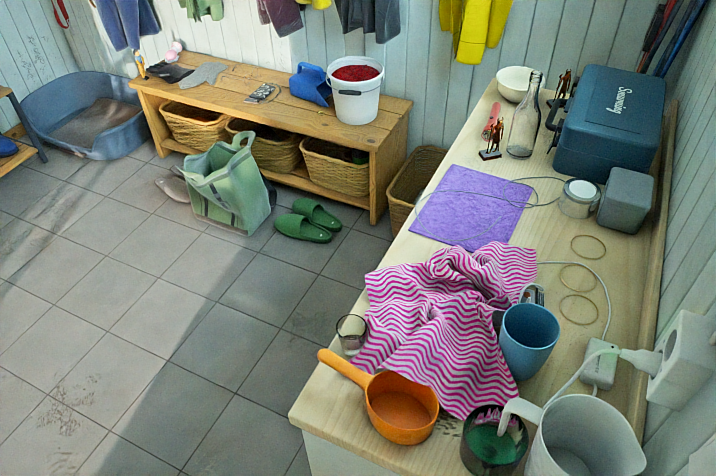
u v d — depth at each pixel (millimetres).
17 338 2002
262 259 2273
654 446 669
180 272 2228
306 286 2163
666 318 816
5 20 2706
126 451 1686
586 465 743
